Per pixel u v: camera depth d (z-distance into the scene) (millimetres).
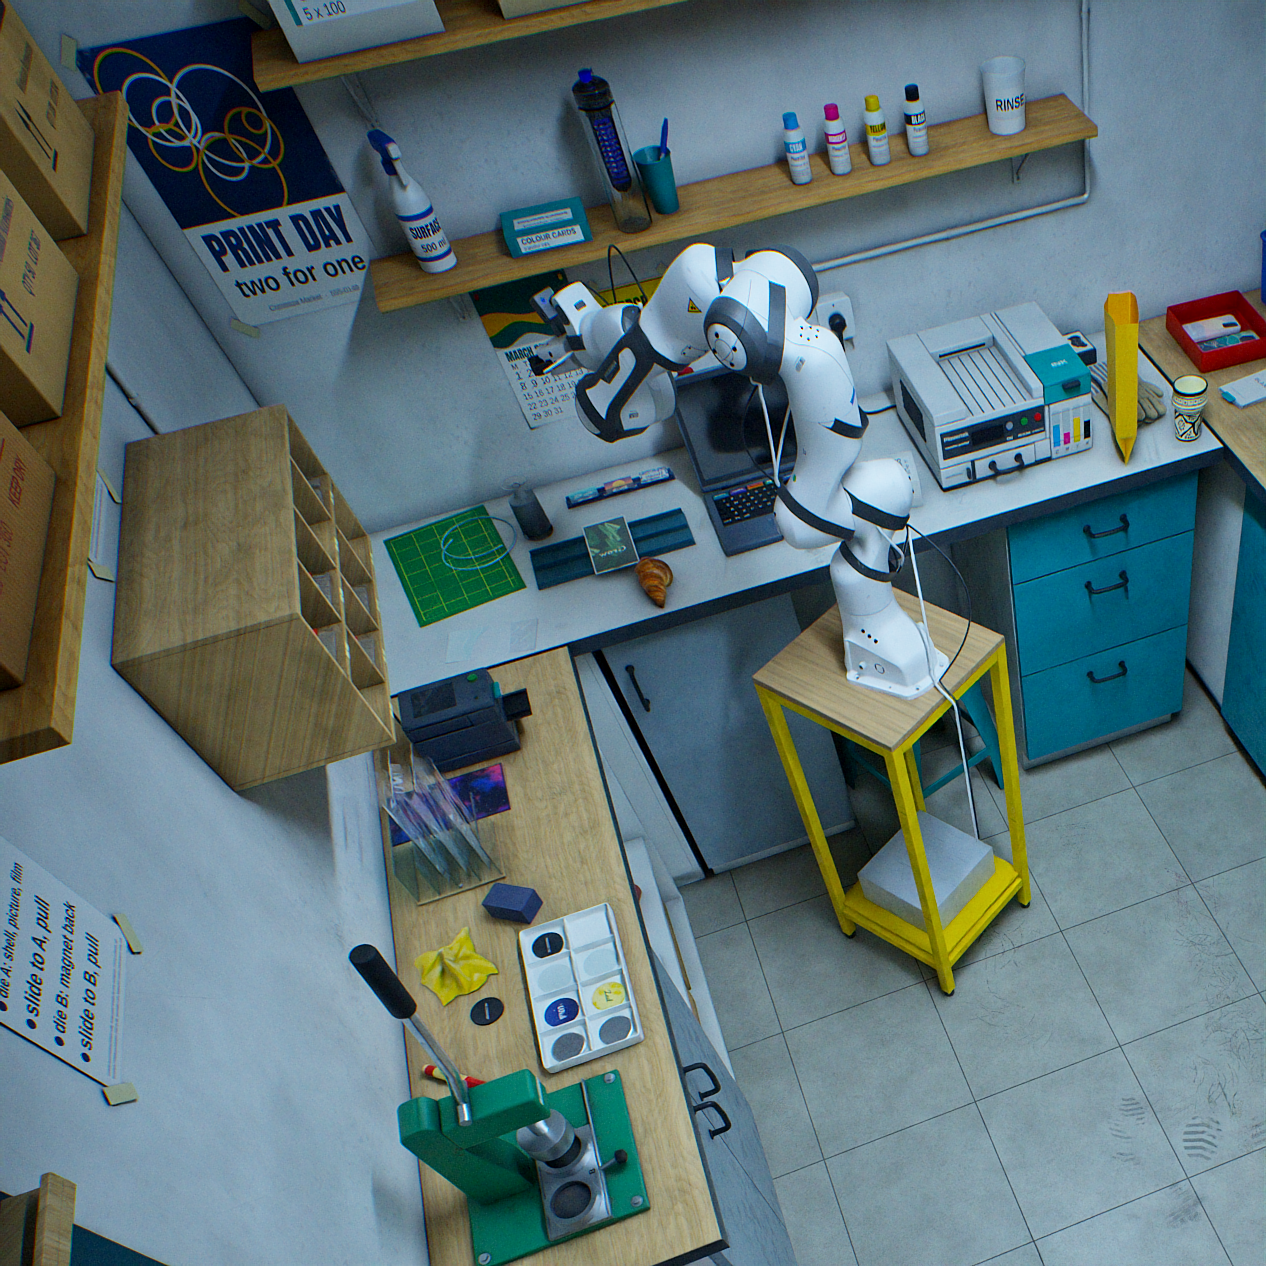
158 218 1989
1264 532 2610
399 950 1910
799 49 2142
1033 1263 2502
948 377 2462
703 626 2435
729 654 2516
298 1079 1444
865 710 2166
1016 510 2456
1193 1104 2685
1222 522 2833
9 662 823
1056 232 2584
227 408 2084
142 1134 1110
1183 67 2414
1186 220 2674
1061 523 2575
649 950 1903
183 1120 1182
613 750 2625
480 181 2118
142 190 1953
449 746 2079
